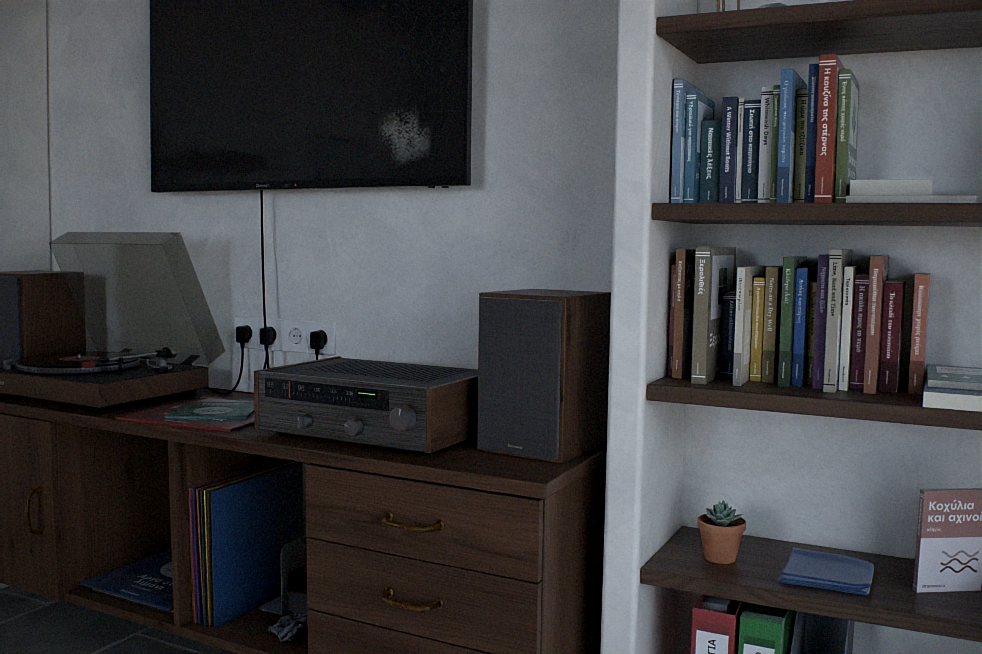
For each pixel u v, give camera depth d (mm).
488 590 1610
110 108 2577
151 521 2419
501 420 1731
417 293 2155
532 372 1687
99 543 2267
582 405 1737
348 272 2240
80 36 2613
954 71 1603
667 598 1837
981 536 1524
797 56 1709
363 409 1761
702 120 1686
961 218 1363
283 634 1946
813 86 1529
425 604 1674
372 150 2089
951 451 1657
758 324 1650
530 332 1683
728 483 1853
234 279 2411
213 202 2424
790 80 1547
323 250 2270
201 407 2123
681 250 1662
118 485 2314
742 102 1632
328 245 2262
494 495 1589
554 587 1630
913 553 1700
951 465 1658
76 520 2202
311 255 2288
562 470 1633
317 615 1794
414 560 1678
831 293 1528
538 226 2000
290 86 2181
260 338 2341
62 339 2494
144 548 2402
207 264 2451
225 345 2444
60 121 2679
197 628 1998
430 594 1667
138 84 2519
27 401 2218
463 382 1795
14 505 2212
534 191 1997
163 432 1946
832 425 1751
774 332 1632
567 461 1701
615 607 1662
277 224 2330
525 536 1568
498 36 2007
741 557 1706
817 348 1572
